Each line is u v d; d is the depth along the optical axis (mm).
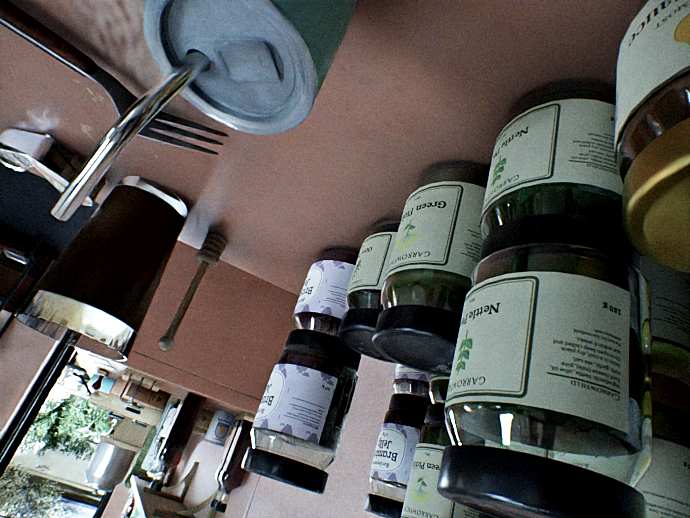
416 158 258
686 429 209
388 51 205
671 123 131
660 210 125
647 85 128
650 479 197
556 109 184
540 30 178
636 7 162
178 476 2651
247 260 445
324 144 270
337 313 339
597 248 153
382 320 223
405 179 276
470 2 176
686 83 120
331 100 239
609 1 162
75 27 245
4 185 2837
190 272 1452
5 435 3522
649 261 245
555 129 178
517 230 167
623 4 162
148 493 2078
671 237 133
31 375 3580
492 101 212
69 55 246
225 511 1442
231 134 286
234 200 354
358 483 782
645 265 244
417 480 329
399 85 219
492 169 201
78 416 10640
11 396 3488
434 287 225
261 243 405
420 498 319
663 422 209
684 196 118
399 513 367
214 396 1372
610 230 157
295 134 269
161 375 1328
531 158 177
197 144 305
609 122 176
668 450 201
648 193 119
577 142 172
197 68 135
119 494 3589
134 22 230
